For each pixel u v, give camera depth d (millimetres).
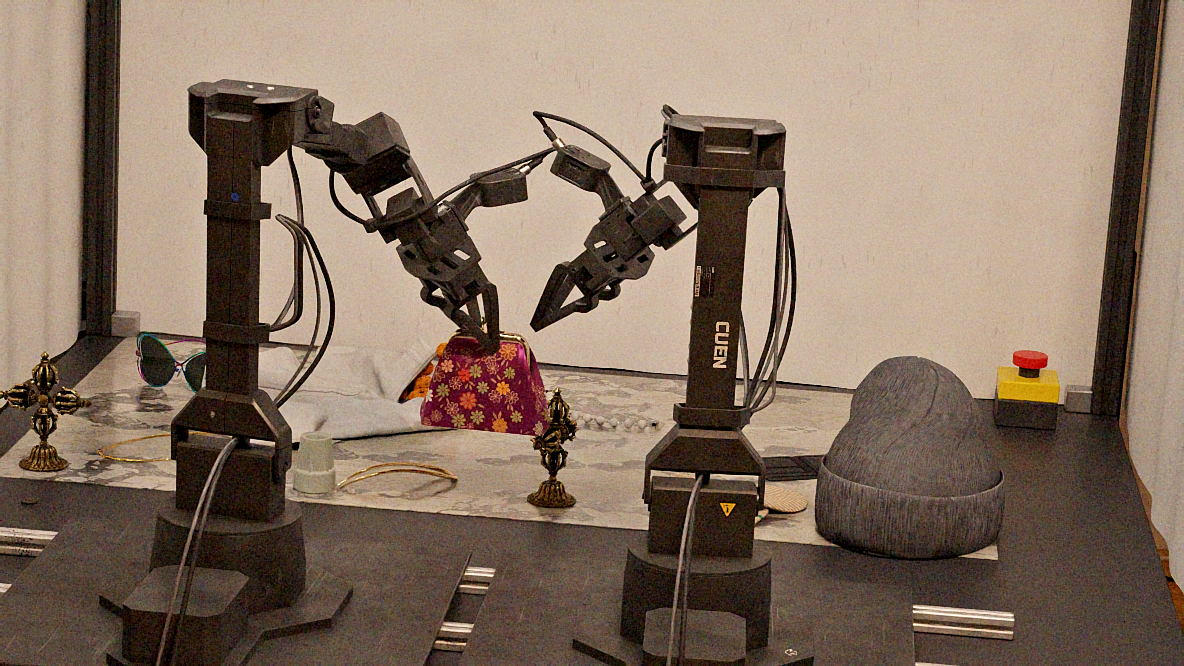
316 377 3197
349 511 2855
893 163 3349
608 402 3293
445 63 3376
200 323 3477
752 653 2429
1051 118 3322
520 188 2771
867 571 2765
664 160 3374
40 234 3240
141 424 3103
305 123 2427
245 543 2436
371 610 2505
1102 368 3350
